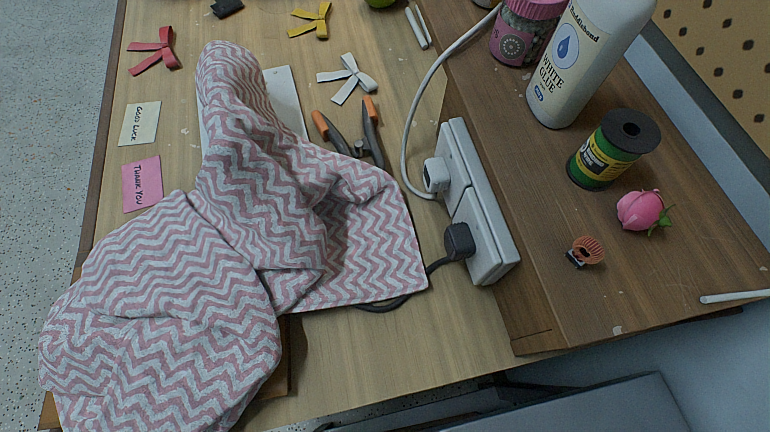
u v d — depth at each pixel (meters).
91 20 1.915
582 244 0.261
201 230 0.383
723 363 0.364
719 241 0.291
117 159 0.491
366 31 0.602
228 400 0.319
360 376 0.371
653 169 0.322
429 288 0.411
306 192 0.385
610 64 0.270
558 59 0.294
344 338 0.387
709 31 0.294
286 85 0.540
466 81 0.370
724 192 0.311
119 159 0.491
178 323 0.330
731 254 0.286
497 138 0.338
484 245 0.331
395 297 0.400
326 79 0.550
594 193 0.311
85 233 0.443
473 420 0.423
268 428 0.351
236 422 0.353
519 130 0.342
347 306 0.402
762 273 0.279
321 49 0.584
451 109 0.419
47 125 1.603
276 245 0.352
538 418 0.422
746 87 0.276
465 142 0.371
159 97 0.540
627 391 0.434
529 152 0.330
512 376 0.975
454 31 0.403
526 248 0.290
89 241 0.438
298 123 0.508
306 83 0.551
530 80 0.370
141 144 0.502
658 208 0.269
